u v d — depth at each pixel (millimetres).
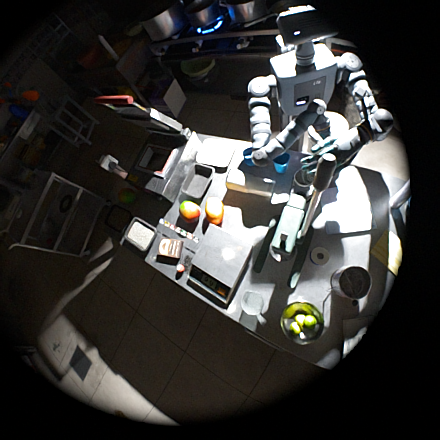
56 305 2356
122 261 2169
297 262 729
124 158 2804
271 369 1262
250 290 783
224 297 786
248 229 877
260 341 1371
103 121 3445
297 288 713
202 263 840
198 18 1699
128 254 2169
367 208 683
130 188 1212
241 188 891
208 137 1166
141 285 1964
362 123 453
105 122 3401
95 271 2281
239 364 1364
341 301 631
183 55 2119
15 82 3097
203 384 1401
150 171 1060
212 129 2313
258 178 865
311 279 704
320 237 742
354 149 455
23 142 3321
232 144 1042
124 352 1768
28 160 3417
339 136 465
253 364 1326
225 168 1041
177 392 1446
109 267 2215
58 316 2277
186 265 937
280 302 721
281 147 714
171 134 1086
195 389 1406
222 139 1118
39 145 3602
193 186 1083
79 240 2371
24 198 1979
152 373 1590
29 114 2954
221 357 1435
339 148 454
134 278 2027
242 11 1454
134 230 1101
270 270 779
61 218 2120
